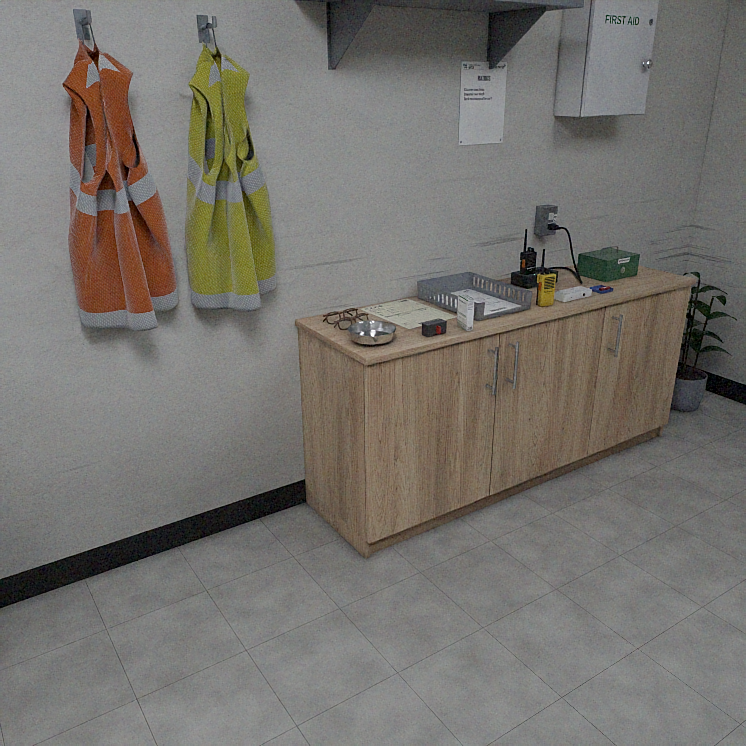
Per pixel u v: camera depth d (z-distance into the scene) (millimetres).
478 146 2609
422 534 2490
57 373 2023
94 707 1805
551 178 2869
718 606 2145
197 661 1947
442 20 2357
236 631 2053
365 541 2337
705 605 2149
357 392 2161
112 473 2214
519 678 1888
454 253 2708
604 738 1715
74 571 2244
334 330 2291
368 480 2230
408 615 2113
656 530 2508
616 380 2807
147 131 1952
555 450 2729
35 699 1829
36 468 2076
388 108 2349
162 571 2306
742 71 3151
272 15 2041
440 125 2486
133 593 2207
